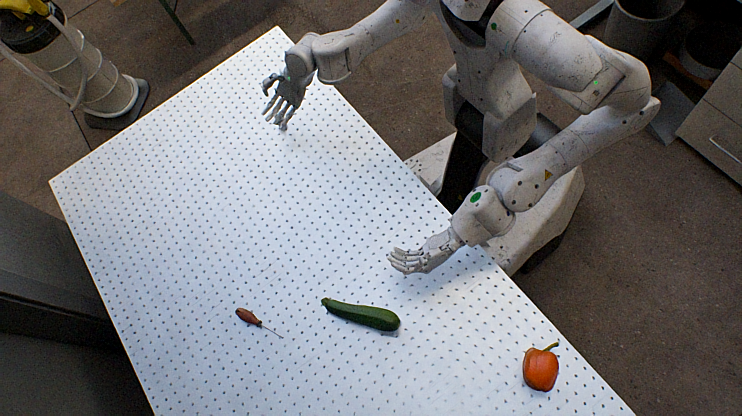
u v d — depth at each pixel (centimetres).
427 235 120.6
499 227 99.1
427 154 175.7
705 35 206.5
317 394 110.2
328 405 108.9
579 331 178.9
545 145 99.9
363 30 115.4
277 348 115.9
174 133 147.1
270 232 128.4
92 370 144.5
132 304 127.6
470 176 140.5
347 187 129.7
